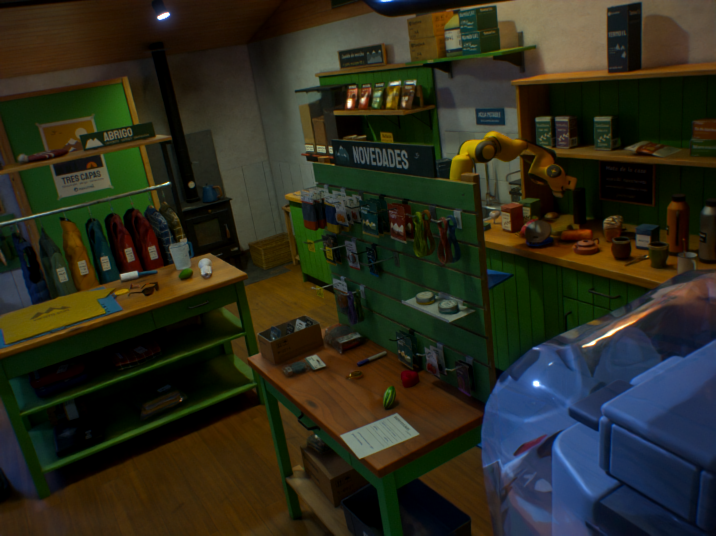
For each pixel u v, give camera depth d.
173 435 3.705
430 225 2.012
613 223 3.017
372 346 2.564
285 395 2.341
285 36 5.881
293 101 6.135
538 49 3.443
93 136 3.914
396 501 1.917
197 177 6.657
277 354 2.532
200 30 5.848
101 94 5.093
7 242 5.883
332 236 2.592
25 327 3.285
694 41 2.722
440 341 2.163
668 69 2.683
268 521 2.881
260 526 2.858
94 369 3.549
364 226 2.239
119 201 5.342
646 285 2.591
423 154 1.943
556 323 3.133
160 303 3.383
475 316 1.950
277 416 2.698
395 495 1.909
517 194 3.664
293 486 2.722
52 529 3.064
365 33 4.778
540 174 3.134
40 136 4.934
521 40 3.507
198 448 3.535
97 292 3.666
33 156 3.777
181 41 5.997
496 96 3.813
